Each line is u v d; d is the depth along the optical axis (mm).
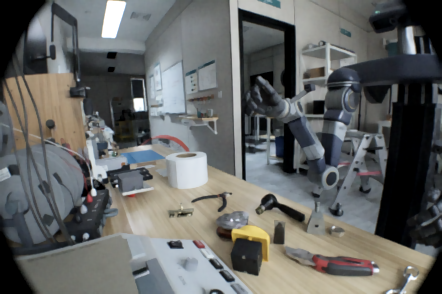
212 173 893
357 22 3658
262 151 4854
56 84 847
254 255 319
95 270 217
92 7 3069
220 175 861
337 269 311
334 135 734
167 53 3885
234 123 2421
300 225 474
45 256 232
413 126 659
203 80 2831
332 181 752
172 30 3527
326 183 746
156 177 870
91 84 8938
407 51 543
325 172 737
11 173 342
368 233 419
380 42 3774
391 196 759
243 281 322
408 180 696
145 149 1538
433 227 245
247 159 4157
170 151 1421
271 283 315
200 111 2959
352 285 292
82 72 7994
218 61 2471
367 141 1752
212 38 2501
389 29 559
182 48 3279
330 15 3134
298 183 2754
